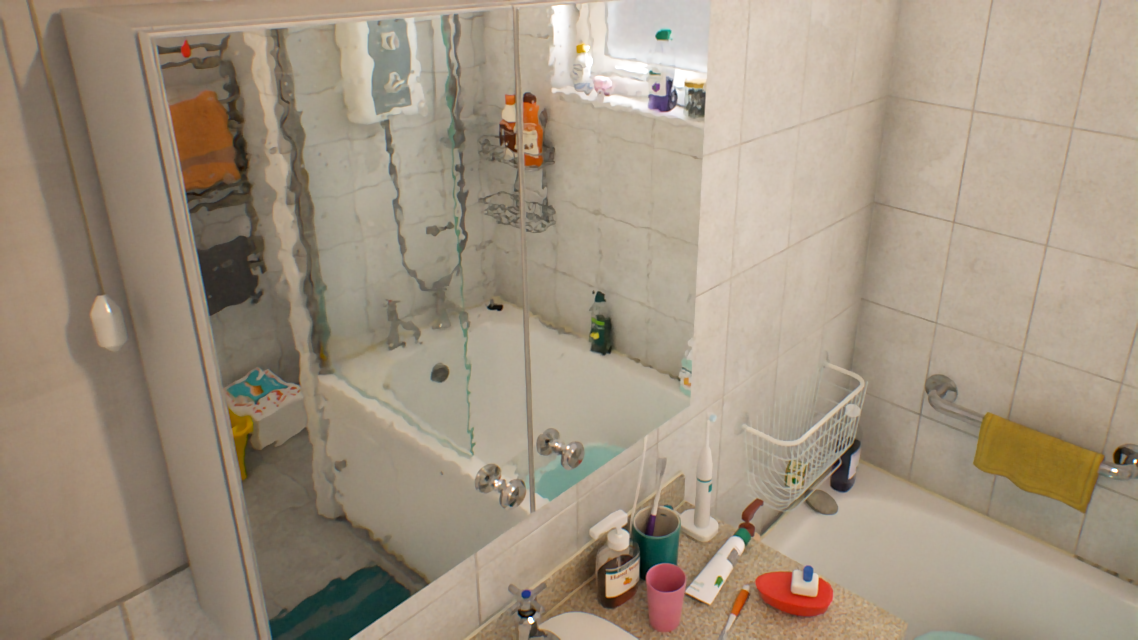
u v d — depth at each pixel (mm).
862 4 1639
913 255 1924
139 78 558
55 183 651
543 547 1271
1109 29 1549
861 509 2048
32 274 655
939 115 1795
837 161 1734
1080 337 1739
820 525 1993
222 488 687
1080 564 1858
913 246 1918
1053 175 1683
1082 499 1734
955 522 1973
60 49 631
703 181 1357
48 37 623
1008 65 1678
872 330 2049
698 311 1450
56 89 636
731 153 1402
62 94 640
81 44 608
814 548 1983
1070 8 1580
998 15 1664
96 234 683
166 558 804
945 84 1768
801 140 1586
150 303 671
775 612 1322
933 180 1844
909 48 1795
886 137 1885
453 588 1134
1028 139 1694
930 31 1757
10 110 617
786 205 1606
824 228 1773
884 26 1744
